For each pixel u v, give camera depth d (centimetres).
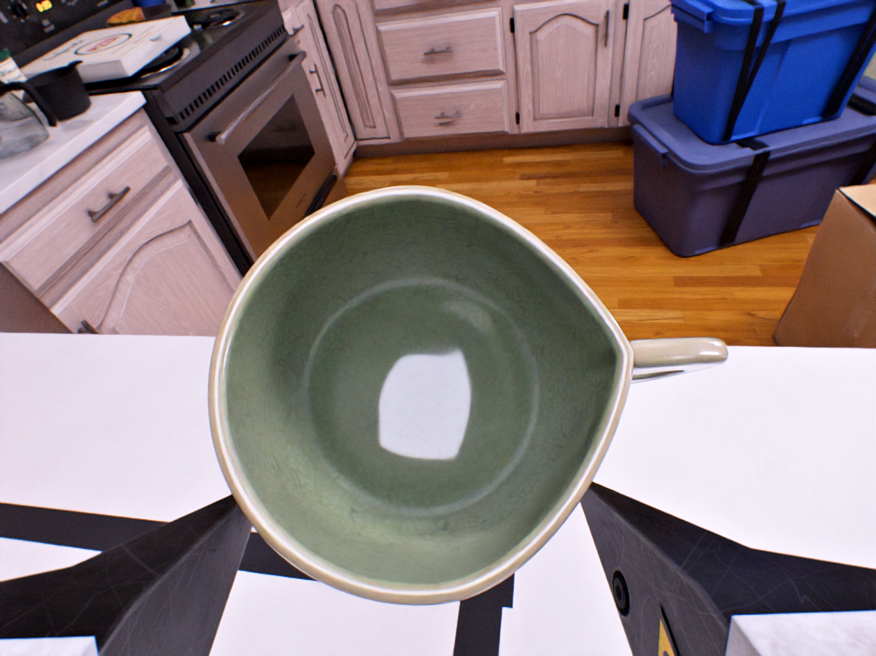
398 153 276.7
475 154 264.0
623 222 205.2
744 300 166.7
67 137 114.7
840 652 6.2
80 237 115.5
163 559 8.5
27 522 44.5
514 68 226.6
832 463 36.8
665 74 215.5
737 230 177.6
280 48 180.4
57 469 48.1
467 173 252.0
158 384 53.8
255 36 168.1
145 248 134.3
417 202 12.2
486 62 224.9
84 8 171.1
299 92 193.5
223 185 152.1
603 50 213.0
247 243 165.1
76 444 49.9
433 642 33.0
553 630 32.4
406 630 33.8
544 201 224.4
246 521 11.8
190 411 50.4
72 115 125.3
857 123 153.2
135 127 132.0
